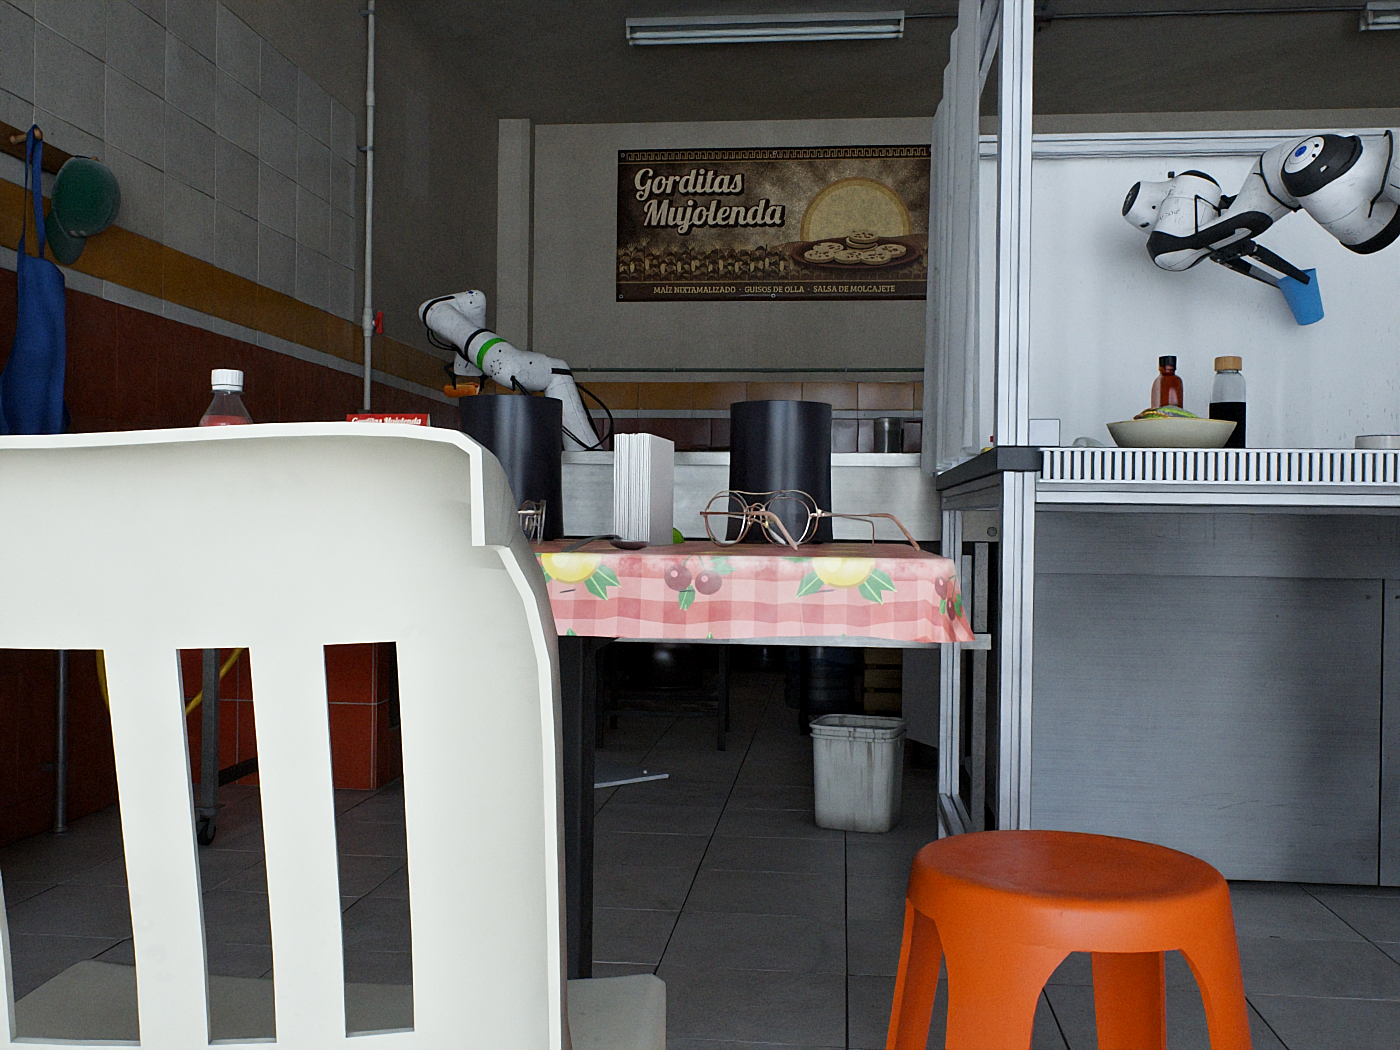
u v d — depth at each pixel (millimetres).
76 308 3376
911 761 4356
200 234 4020
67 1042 547
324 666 519
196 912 535
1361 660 2880
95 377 3466
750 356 7442
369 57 5329
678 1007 2137
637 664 6175
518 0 5758
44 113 3231
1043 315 2822
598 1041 837
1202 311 2789
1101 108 7143
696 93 6978
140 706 514
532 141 7502
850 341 7382
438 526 516
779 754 4485
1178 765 2923
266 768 524
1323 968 2367
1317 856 2892
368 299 5334
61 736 3243
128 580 502
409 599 518
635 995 911
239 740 3854
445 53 6425
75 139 3362
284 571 507
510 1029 566
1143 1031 1424
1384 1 5646
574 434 4217
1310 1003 2191
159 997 541
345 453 495
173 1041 544
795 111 7262
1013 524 1735
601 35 6161
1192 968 1169
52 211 3235
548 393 4288
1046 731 2953
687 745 4643
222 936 2469
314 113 4867
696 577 931
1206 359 2787
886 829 3364
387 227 5680
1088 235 2792
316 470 499
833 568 921
